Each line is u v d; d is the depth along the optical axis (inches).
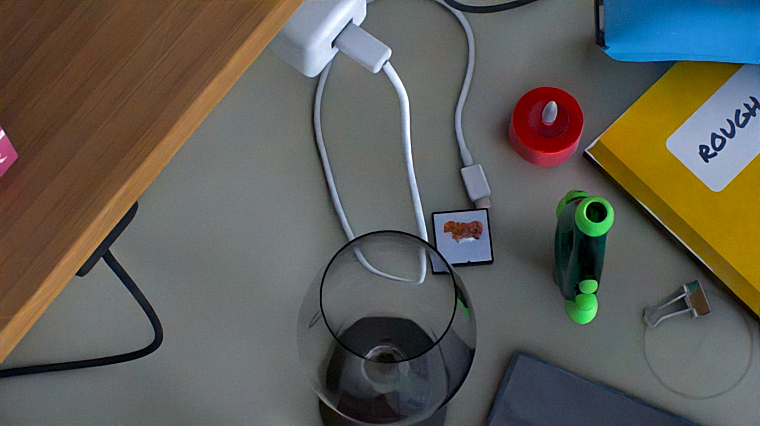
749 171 36.64
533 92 36.65
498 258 36.38
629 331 35.87
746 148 36.81
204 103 20.44
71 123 20.11
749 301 35.71
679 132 36.92
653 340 35.81
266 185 36.90
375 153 37.14
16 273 19.52
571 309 34.53
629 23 36.23
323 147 37.05
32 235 19.67
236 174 36.98
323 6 26.24
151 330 35.87
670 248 36.45
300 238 36.52
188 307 36.03
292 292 36.14
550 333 35.86
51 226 19.70
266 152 37.14
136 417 35.28
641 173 36.62
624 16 36.34
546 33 38.05
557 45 37.96
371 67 26.58
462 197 36.82
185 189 36.87
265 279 36.23
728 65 37.43
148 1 20.62
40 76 20.31
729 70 37.39
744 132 36.93
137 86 20.26
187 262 36.35
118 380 35.53
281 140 37.23
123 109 20.17
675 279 36.23
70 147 20.02
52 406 35.35
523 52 37.90
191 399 35.40
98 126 20.10
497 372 35.59
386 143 37.21
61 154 19.99
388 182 36.92
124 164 19.95
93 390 35.46
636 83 37.67
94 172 19.92
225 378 35.55
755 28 36.06
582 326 35.90
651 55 36.62
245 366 35.63
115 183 19.87
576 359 35.68
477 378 35.55
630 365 35.63
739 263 35.98
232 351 35.73
